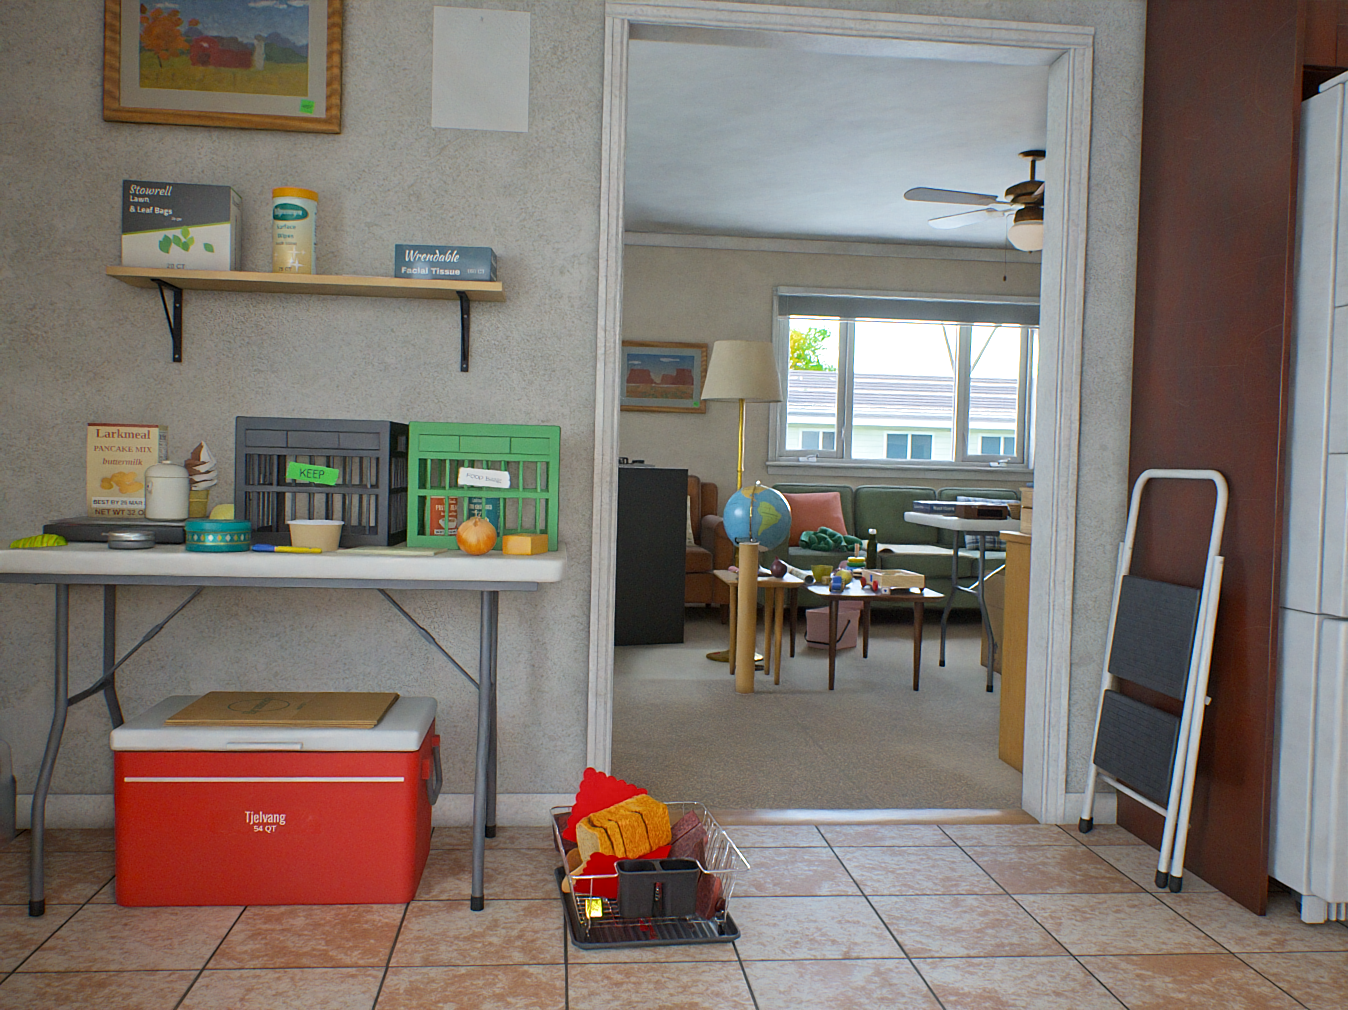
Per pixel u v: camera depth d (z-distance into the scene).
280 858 2.449
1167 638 2.804
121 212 2.890
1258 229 2.603
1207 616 2.664
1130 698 2.953
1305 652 2.491
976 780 3.606
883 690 5.035
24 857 2.706
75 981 2.084
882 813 3.214
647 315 7.718
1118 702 2.987
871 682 5.216
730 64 4.409
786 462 7.803
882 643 6.395
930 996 2.116
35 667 2.907
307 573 2.349
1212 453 2.764
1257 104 2.618
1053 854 2.924
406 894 2.484
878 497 7.663
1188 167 2.901
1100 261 3.145
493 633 2.811
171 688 2.941
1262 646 2.552
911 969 2.228
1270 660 2.527
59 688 2.462
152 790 2.416
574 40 2.986
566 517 3.025
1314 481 2.474
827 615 6.110
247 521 2.421
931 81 4.540
